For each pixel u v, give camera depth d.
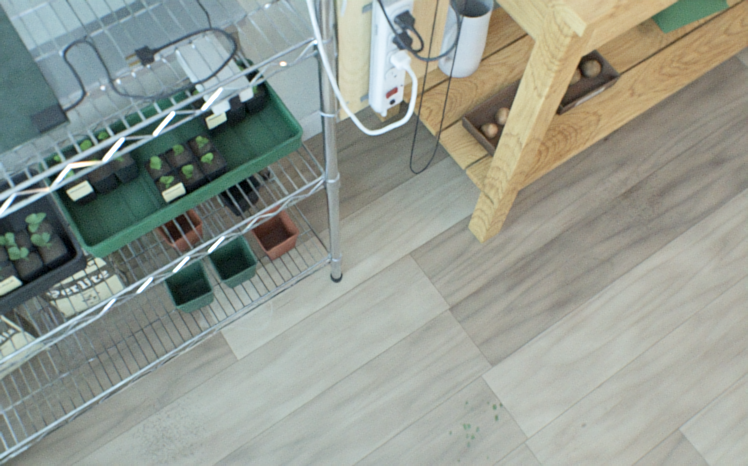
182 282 1.559
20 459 1.546
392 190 1.851
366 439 1.576
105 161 0.869
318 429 1.584
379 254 1.772
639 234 1.807
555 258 1.775
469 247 1.784
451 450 1.569
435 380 1.636
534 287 1.740
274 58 0.909
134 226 1.165
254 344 1.666
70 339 1.664
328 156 1.186
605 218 1.826
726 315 1.716
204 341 1.667
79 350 1.653
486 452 1.568
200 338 1.538
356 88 1.067
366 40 0.980
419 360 1.656
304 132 1.878
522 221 1.818
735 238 1.807
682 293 1.739
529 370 1.650
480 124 1.677
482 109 1.681
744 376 1.652
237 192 1.681
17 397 1.604
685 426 1.600
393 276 1.746
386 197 1.842
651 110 1.975
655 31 1.814
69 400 1.603
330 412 1.601
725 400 1.627
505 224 1.813
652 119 1.962
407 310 1.709
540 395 1.625
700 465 1.564
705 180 1.880
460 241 1.791
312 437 1.576
